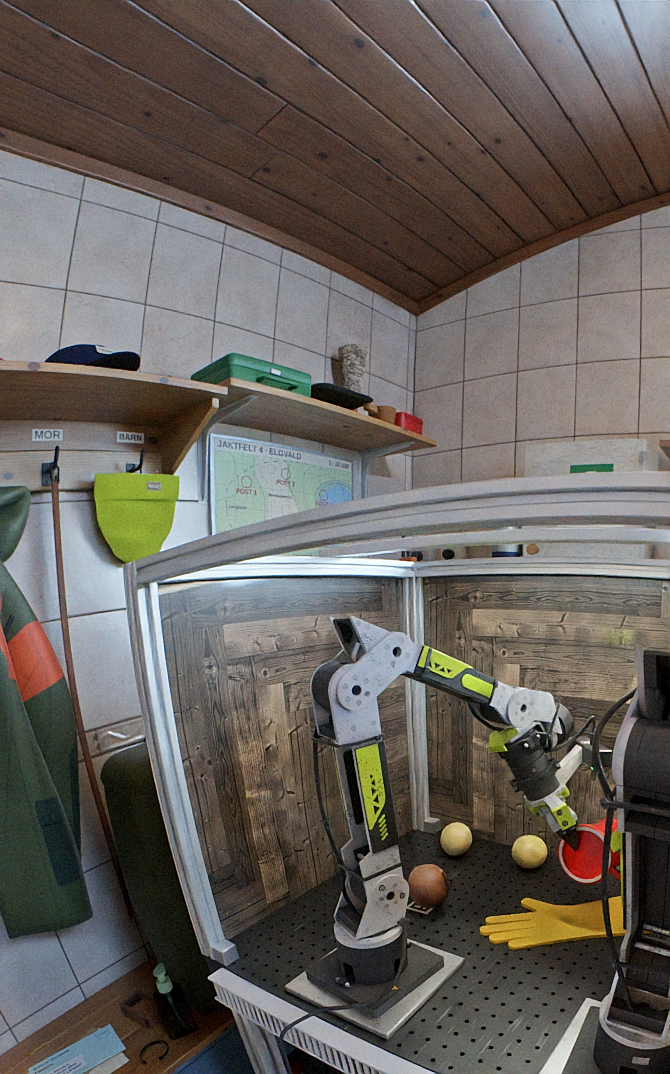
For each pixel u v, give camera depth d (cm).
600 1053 58.0
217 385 75.3
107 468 79.8
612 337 120.7
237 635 70.1
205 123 36.3
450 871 105.9
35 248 38.5
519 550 150.0
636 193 86.9
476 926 89.0
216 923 76.4
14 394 48.5
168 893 96.0
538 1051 64.7
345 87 38.1
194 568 46.5
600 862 83.4
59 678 83.9
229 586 66.1
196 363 85.8
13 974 92.1
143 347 72.6
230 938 82.9
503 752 77.1
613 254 105.0
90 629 92.6
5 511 63.3
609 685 93.2
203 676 67.2
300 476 126.9
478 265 118.2
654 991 55.0
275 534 41.2
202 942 76.8
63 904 89.0
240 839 80.8
